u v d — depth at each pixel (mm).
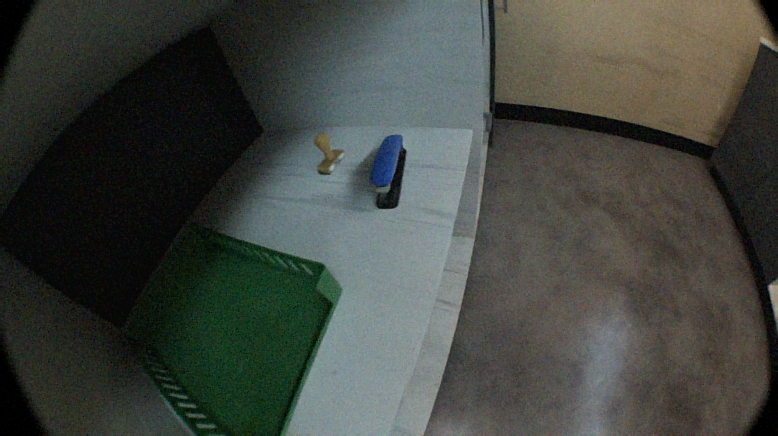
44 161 153
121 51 146
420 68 418
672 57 625
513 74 1141
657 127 929
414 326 268
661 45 625
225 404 221
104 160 282
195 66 436
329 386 236
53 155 170
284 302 312
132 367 230
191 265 383
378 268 327
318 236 382
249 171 562
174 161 447
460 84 418
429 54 391
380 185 358
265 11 386
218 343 281
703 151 813
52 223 179
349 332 276
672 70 669
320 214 412
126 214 345
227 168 600
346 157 503
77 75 92
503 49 1058
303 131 627
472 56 368
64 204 205
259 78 539
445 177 411
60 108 106
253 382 241
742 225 483
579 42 858
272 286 332
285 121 639
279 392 232
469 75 398
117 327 299
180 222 481
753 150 372
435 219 360
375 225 374
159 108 381
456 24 333
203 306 326
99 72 140
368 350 259
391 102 498
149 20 132
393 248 342
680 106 760
